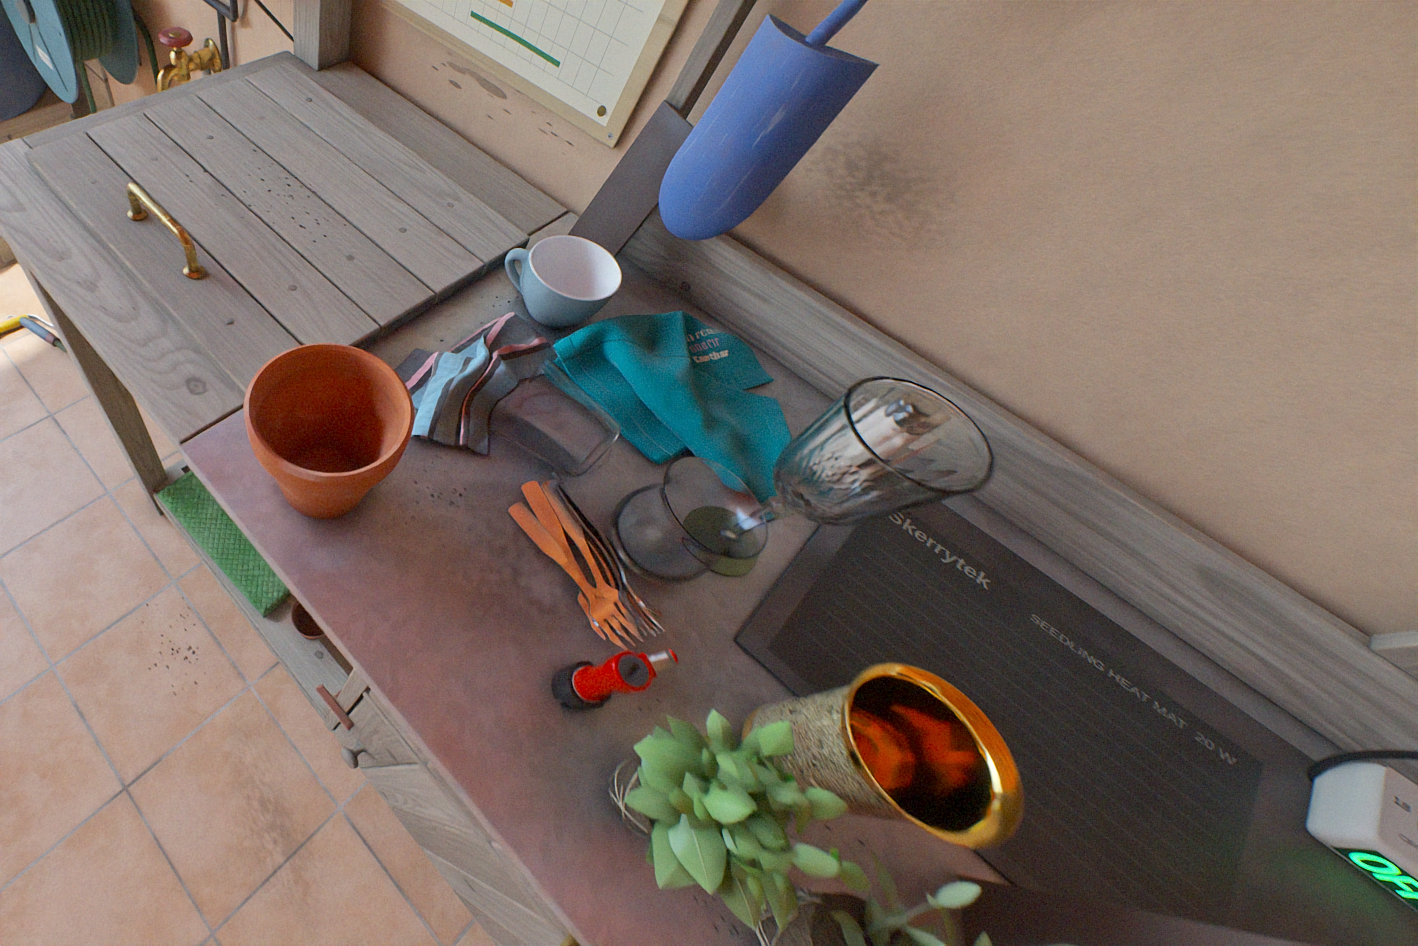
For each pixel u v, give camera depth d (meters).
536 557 0.452
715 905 0.347
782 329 0.558
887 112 0.445
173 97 0.732
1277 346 0.368
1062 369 0.449
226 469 0.471
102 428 1.529
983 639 0.439
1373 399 0.353
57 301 0.569
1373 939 0.359
